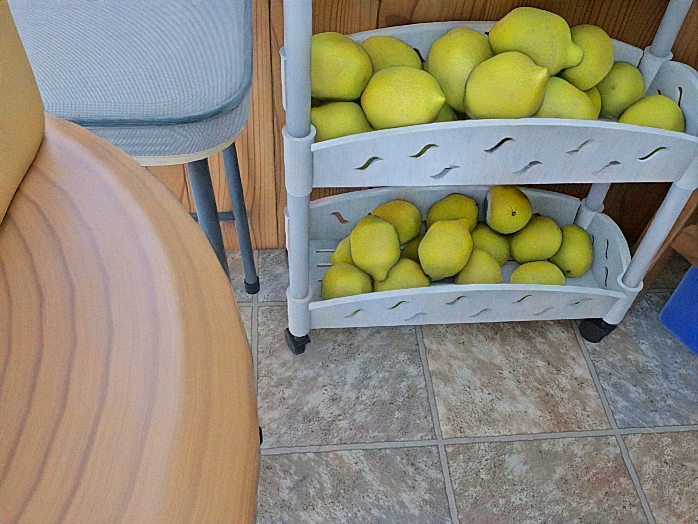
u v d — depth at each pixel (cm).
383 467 88.6
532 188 104.1
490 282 92.6
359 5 83.4
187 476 15.2
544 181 77.0
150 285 18.5
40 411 15.8
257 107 93.1
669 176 78.1
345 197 100.8
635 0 86.2
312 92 71.9
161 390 16.3
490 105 67.8
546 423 94.4
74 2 57.6
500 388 98.0
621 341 105.1
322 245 104.5
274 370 97.9
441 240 90.1
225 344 18.4
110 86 49.9
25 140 20.4
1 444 15.2
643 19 88.3
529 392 97.8
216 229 61.9
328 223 103.4
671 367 102.2
